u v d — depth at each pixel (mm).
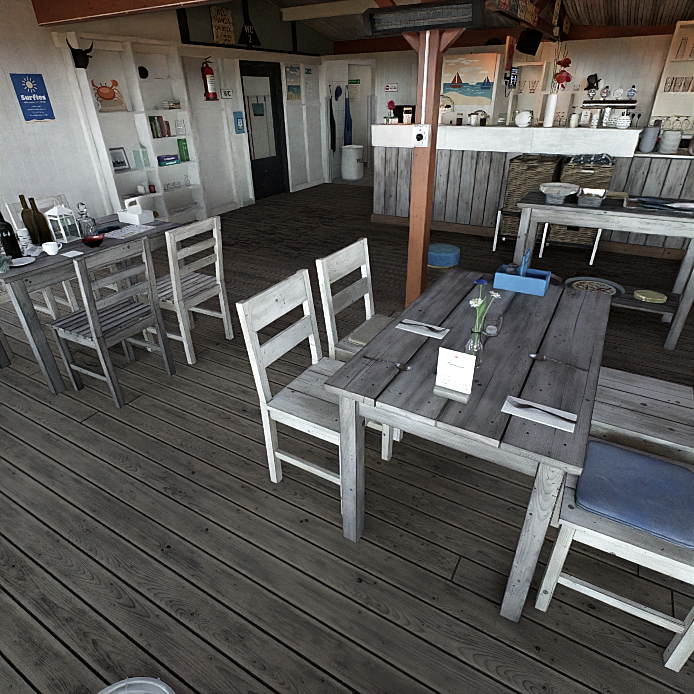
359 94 10059
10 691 1342
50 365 2602
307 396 1850
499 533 1795
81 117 4706
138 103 5106
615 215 2817
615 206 2922
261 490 2011
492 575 1640
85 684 1355
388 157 5638
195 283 2983
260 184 7445
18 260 2483
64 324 2481
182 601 1573
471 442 1280
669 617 1312
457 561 1690
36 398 2648
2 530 1843
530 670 1369
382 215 6006
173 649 1438
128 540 1793
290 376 2814
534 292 1977
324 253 4957
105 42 4705
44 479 2085
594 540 1304
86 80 4522
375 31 2661
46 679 1368
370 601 1562
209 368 2909
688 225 2696
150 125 5262
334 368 2035
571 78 6034
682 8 5271
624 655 1402
